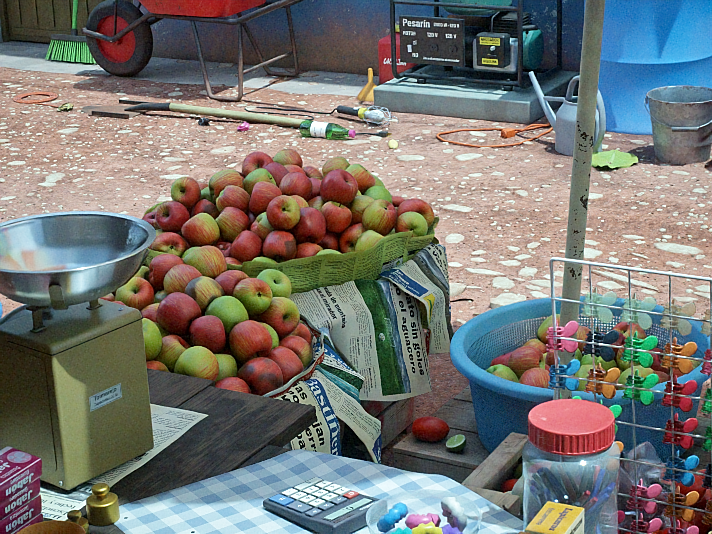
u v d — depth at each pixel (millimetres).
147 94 7660
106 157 6669
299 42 7967
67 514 2226
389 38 7564
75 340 2319
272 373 2979
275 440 2520
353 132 6749
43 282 2241
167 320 3022
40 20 8767
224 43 8174
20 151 6811
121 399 2405
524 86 6933
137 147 6810
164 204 3810
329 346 3196
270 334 3102
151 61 8309
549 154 6464
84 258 2449
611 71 6654
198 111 7178
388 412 4028
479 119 6983
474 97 6965
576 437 2011
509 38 6988
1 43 8860
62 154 6740
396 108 7155
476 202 5923
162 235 3691
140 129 7078
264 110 7291
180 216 3798
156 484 2384
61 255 2452
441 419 3579
